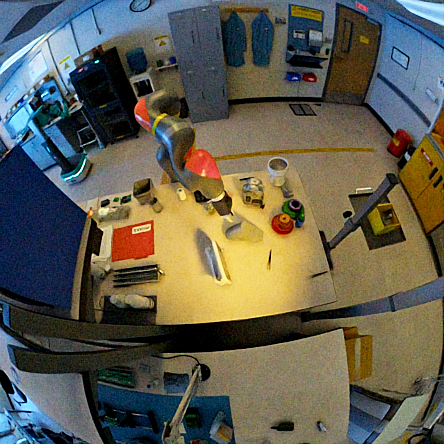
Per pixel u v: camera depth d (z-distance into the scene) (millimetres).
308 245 1041
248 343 1521
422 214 1775
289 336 1517
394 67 1787
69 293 395
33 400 192
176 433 331
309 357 780
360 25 1462
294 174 1271
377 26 1289
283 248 1046
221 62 2066
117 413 653
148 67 2233
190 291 978
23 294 244
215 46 1851
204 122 2910
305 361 774
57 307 390
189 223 1158
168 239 1121
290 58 2345
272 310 906
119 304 800
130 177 2491
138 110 722
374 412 591
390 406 498
